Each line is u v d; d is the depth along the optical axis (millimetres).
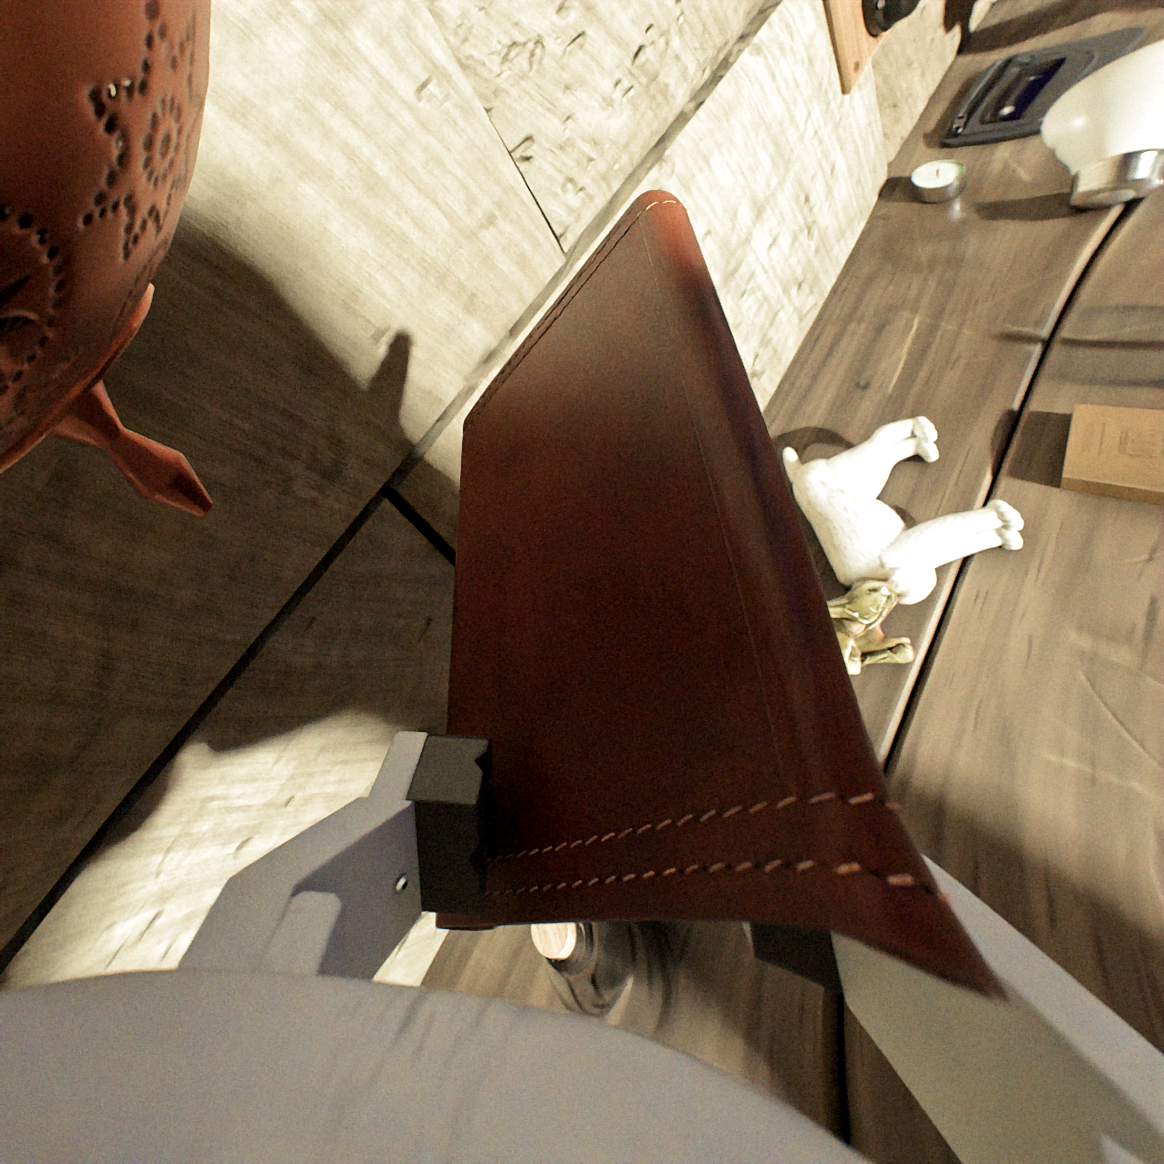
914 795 280
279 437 219
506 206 270
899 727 300
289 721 246
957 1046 66
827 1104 255
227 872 240
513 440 137
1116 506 318
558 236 302
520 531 120
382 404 245
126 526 191
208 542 210
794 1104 257
